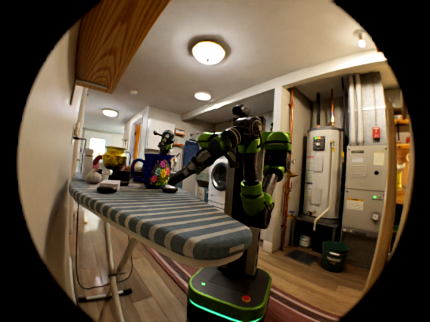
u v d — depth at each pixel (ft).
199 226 0.799
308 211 6.645
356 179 5.900
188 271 5.034
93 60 1.513
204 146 3.471
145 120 12.209
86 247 5.591
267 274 3.738
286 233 7.530
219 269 3.830
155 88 9.230
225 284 3.301
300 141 8.219
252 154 1.861
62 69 0.951
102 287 3.757
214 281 3.378
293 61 5.993
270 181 2.603
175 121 13.244
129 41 1.266
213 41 5.312
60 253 1.819
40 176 0.805
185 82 8.382
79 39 1.181
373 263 0.326
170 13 4.302
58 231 1.746
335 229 6.248
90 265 4.579
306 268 5.546
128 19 1.032
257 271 3.815
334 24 3.972
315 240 7.711
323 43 4.829
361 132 5.811
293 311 3.507
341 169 6.950
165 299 3.743
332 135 6.920
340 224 6.659
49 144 0.991
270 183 2.572
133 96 10.477
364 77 5.879
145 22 1.069
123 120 16.621
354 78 6.176
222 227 0.811
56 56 0.678
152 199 1.343
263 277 3.612
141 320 2.994
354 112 6.044
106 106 12.561
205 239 0.652
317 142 7.048
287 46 5.257
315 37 4.650
